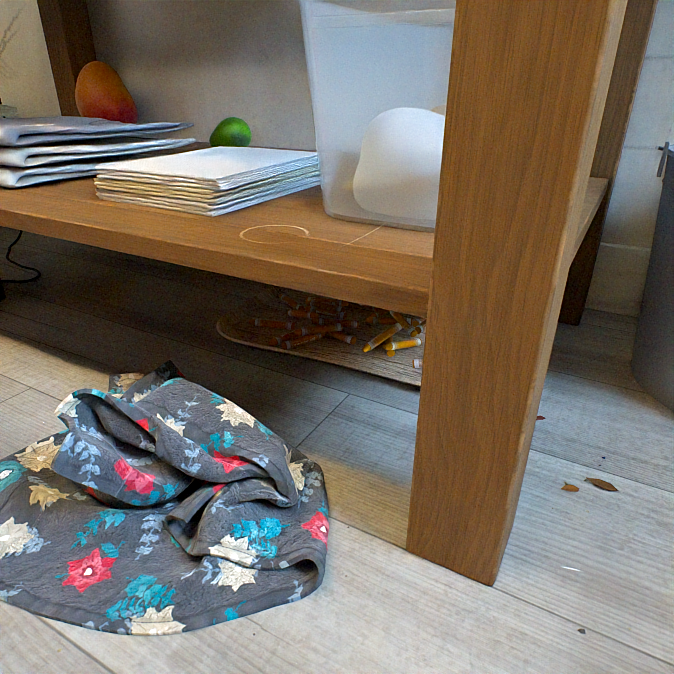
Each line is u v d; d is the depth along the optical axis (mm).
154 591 362
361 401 600
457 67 254
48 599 364
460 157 270
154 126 725
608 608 365
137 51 1116
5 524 417
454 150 270
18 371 657
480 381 316
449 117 265
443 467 356
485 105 254
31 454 501
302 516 418
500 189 266
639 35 618
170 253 416
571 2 222
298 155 617
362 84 903
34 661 329
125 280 959
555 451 520
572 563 399
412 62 849
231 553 379
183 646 339
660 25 679
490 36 242
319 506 429
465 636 346
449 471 355
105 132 672
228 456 422
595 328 782
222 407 457
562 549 411
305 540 391
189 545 397
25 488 440
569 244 287
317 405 592
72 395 413
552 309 285
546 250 267
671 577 388
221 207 497
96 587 372
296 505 426
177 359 688
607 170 689
